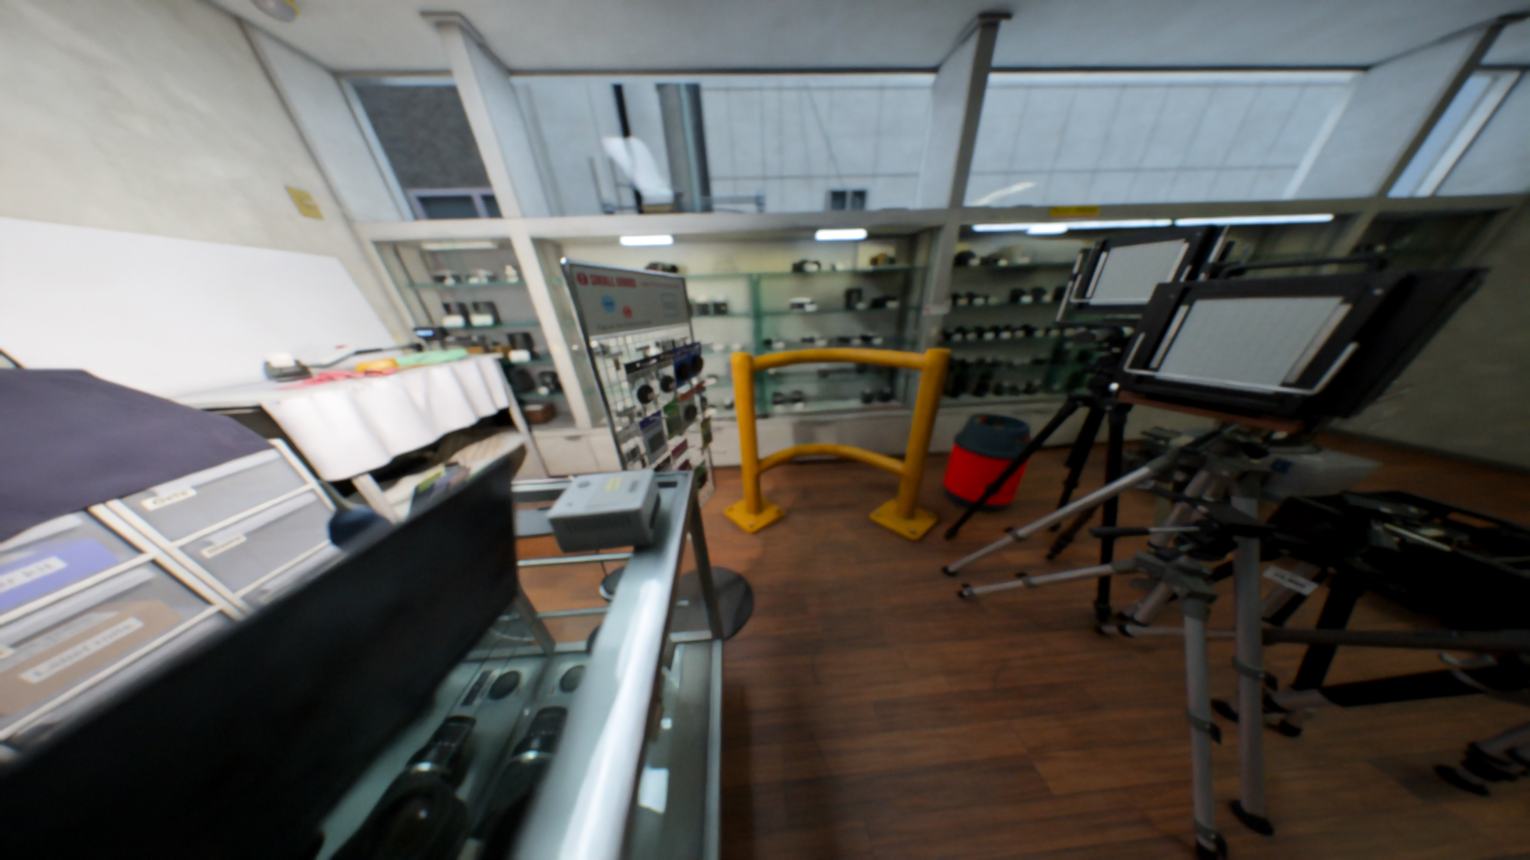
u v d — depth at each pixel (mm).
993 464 1461
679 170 2930
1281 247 1886
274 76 1171
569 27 1190
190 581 697
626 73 1421
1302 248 1818
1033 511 1585
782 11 1158
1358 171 1636
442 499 215
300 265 1198
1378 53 1493
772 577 1263
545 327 1616
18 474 552
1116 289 825
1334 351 425
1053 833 640
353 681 191
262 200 1121
